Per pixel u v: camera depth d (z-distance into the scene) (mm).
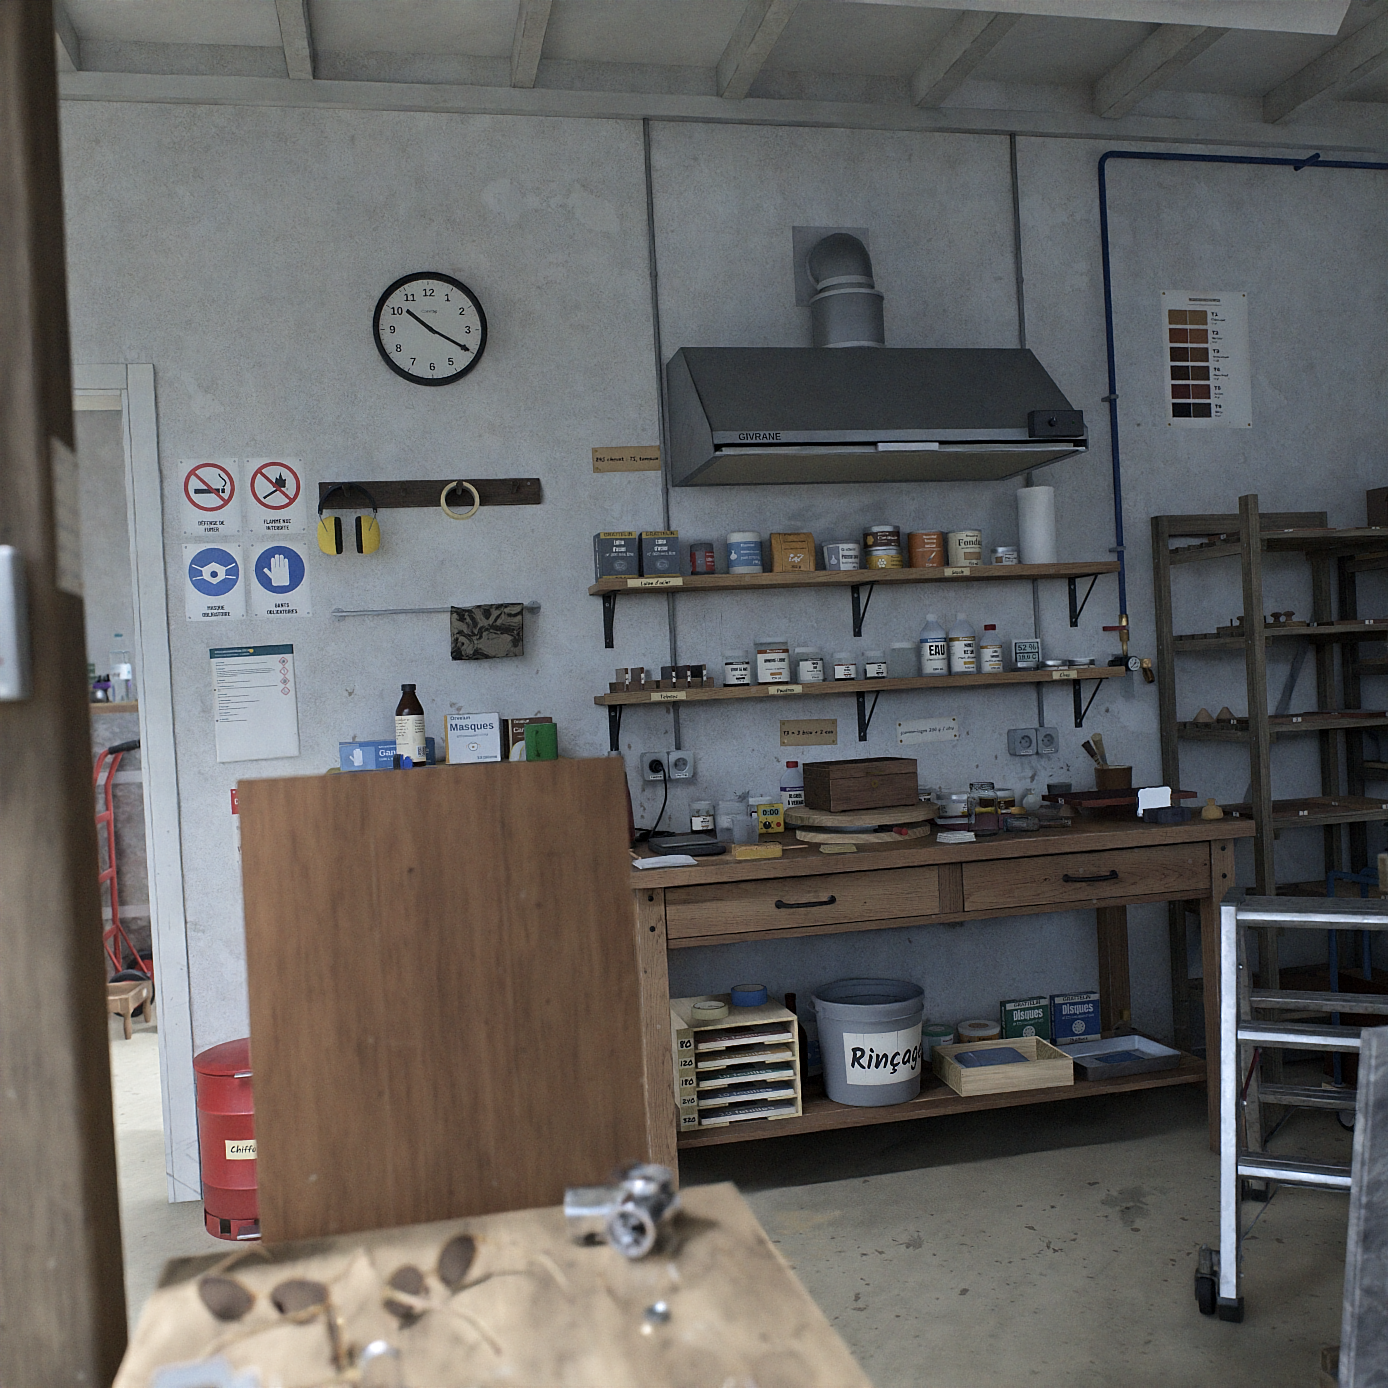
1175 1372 2385
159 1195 3507
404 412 3578
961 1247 2953
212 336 3472
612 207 3696
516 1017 1673
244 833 1616
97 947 1388
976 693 3932
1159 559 3994
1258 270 4130
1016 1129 3683
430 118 3590
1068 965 3999
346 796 1644
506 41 3544
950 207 3910
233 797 3486
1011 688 3956
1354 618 4138
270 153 3501
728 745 3772
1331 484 4187
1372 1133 1877
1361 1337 1926
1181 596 4076
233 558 3484
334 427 3539
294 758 3521
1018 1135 3636
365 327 3555
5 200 1280
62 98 3380
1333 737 4117
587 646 3686
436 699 3599
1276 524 4072
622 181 3702
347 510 3547
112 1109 1412
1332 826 4120
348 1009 1631
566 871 1696
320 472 3532
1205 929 3416
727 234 3767
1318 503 4178
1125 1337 2519
